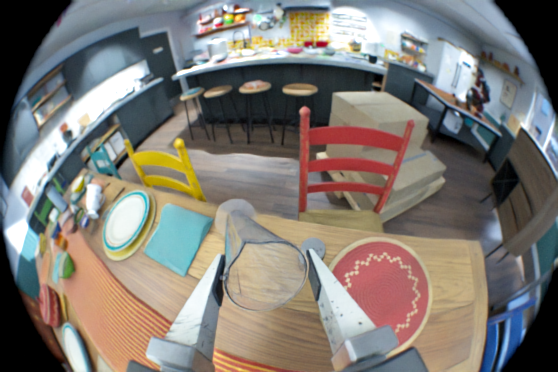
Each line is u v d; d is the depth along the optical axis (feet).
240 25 9.177
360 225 2.390
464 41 4.115
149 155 1.800
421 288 0.903
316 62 4.114
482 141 6.816
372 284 1.012
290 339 0.836
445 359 0.417
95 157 2.351
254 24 8.471
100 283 0.928
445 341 0.540
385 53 8.533
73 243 1.165
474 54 4.275
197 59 10.429
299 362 0.721
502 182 2.439
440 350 0.505
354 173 3.796
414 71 7.310
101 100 5.166
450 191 4.411
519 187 1.466
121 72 5.721
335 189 2.402
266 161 5.744
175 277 1.112
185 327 0.169
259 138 6.714
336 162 2.085
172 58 9.295
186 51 10.311
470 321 0.535
